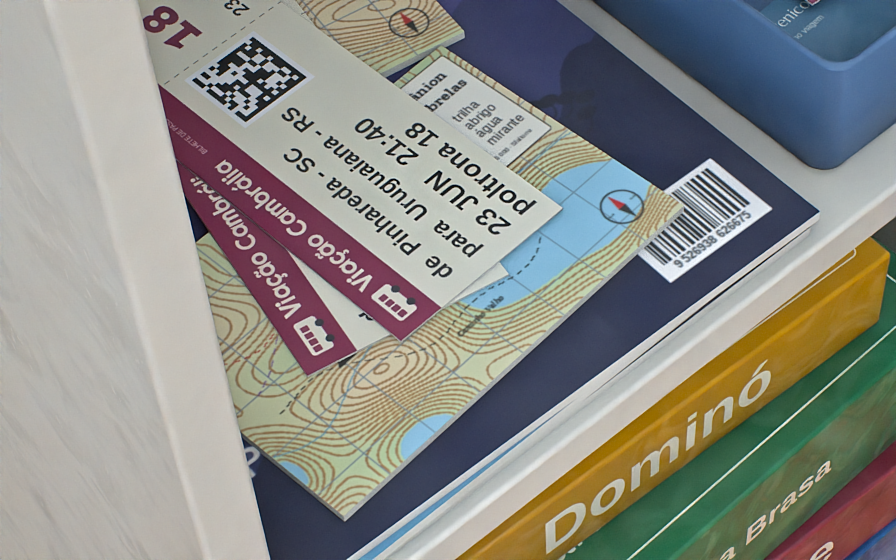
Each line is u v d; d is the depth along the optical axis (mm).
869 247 821
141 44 394
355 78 695
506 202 660
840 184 679
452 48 708
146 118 407
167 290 445
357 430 613
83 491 602
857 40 710
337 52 703
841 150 674
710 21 678
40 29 383
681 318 638
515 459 621
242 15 716
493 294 640
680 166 671
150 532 559
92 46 385
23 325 539
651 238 652
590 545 798
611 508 796
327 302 641
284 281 646
